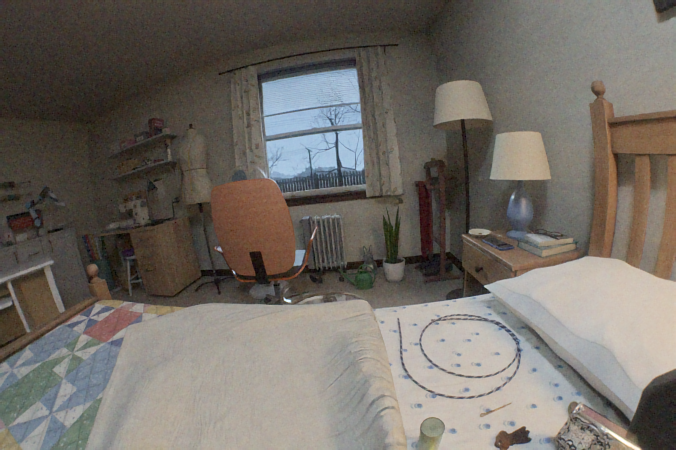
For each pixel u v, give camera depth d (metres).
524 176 0.798
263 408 0.303
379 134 2.046
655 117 0.260
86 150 2.267
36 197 1.448
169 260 2.013
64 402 0.193
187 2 1.060
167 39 1.398
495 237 1.007
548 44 0.649
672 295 0.164
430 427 0.218
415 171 2.236
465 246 1.097
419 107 2.104
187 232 2.345
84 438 0.150
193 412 0.276
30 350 0.273
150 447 0.175
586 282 0.324
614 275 0.305
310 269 2.478
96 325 0.495
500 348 0.384
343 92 2.060
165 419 0.238
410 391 0.336
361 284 1.978
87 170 2.324
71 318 0.499
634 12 0.206
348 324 0.528
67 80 1.123
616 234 0.523
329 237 2.237
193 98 2.155
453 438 0.233
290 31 1.817
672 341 0.108
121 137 2.262
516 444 0.188
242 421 0.274
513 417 0.233
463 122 1.353
